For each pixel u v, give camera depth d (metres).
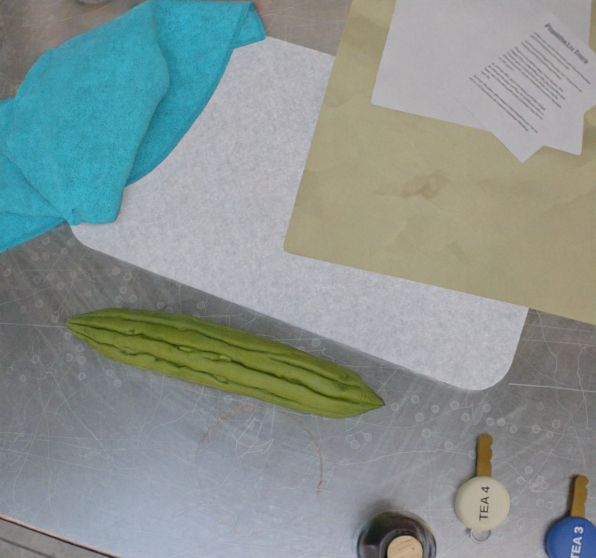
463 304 0.440
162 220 0.462
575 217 0.456
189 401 0.430
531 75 0.492
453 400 0.426
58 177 0.445
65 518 0.410
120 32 0.470
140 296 0.451
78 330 0.426
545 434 0.418
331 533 0.405
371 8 0.514
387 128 0.477
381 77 0.489
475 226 0.454
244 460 0.419
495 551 0.398
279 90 0.489
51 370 0.438
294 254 0.452
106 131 0.452
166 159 0.475
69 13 0.523
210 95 0.487
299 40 0.507
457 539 0.401
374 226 0.456
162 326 0.407
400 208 0.459
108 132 0.452
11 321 0.448
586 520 0.391
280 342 0.440
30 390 0.434
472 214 0.457
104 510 0.411
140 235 0.459
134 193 0.468
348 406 0.399
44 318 0.448
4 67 0.510
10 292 0.454
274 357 0.400
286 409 0.427
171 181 0.470
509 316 0.436
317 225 0.457
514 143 0.470
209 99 0.487
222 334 0.405
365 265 0.448
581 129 0.476
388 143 0.474
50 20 0.522
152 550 0.404
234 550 0.403
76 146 0.446
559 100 0.484
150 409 0.429
